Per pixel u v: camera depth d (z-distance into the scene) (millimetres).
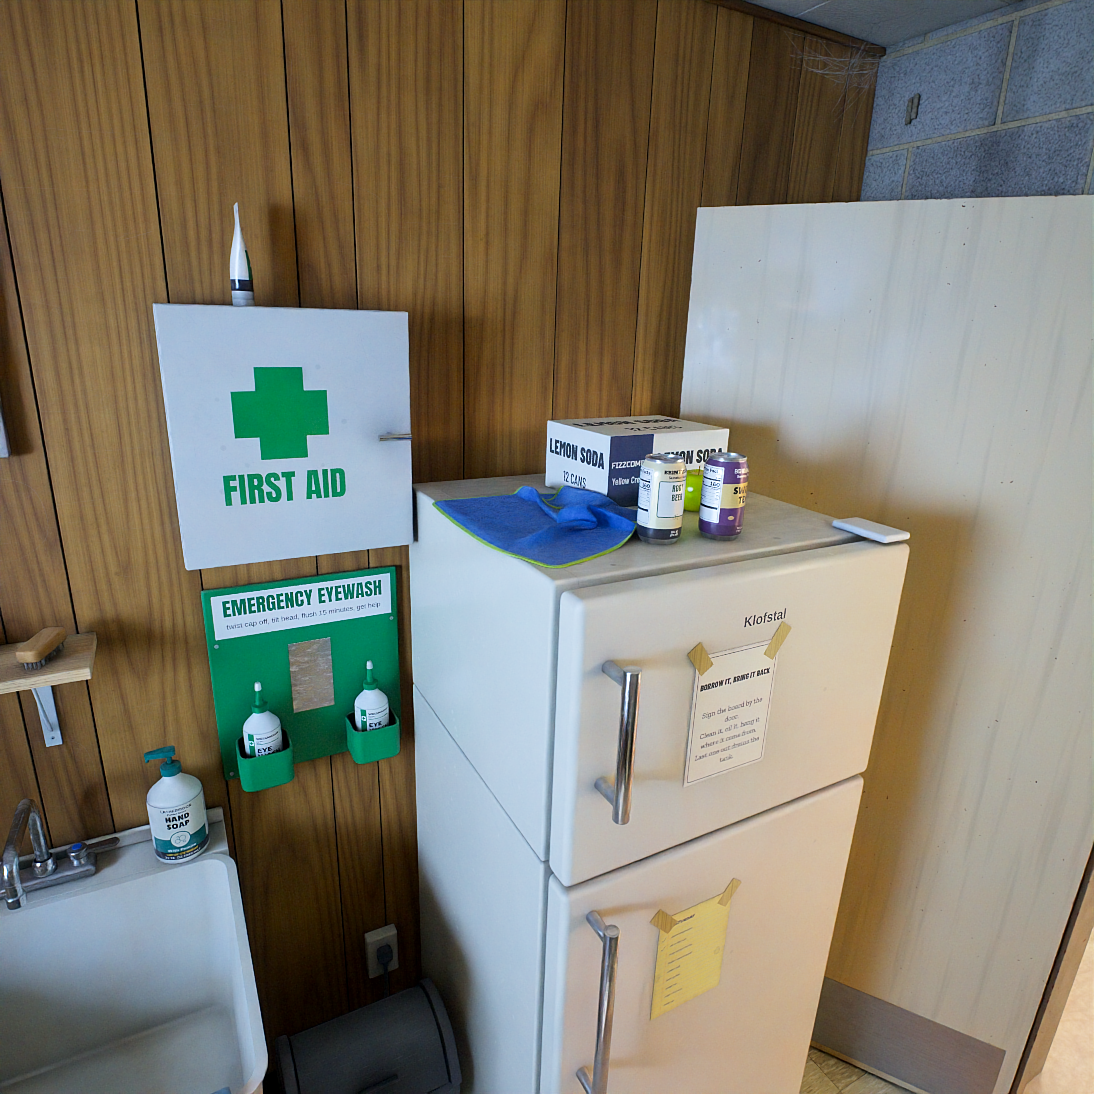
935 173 1586
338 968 1659
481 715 1130
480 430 1449
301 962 1605
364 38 1154
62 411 1102
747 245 1443
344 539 1244
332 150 1179
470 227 1324
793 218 1390
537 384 1480
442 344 1361
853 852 1660
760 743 1041
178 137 1074
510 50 1268
